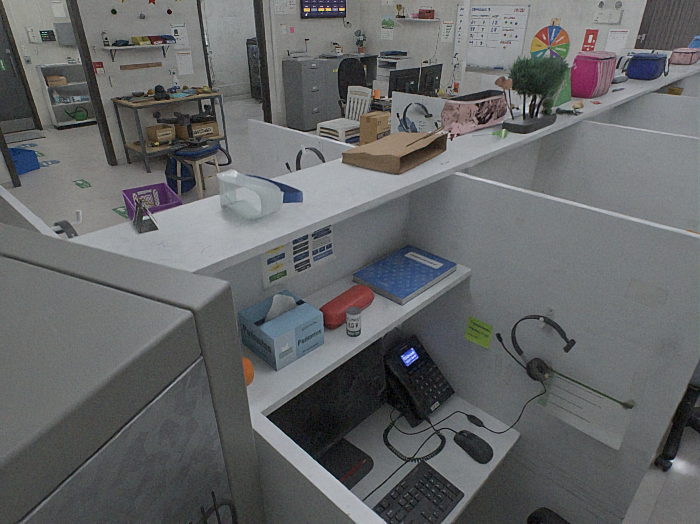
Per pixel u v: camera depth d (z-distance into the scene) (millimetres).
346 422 1201
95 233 844
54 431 239
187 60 6133
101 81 5492
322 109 7472
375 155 1136
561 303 1116
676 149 1552
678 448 2195
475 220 1200
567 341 1100
